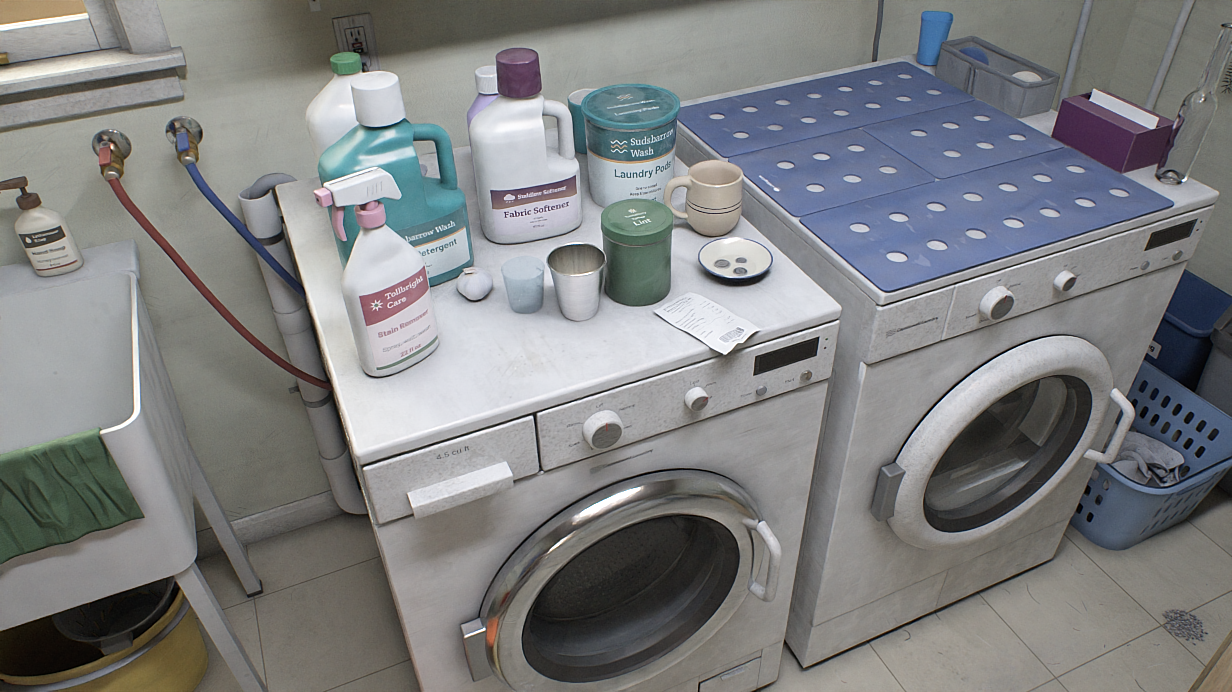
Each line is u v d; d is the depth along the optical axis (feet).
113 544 4.499
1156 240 4.859
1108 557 6.935
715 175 4.631
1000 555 6.430
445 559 4.005
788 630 6.235
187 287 5.811
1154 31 7.803
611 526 4.106
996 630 6.453
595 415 3.829
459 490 3.663
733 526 4.535
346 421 3.582
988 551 6.293
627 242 3.920
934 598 6.389
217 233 5.688
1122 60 8.158
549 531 4.084
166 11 4.868
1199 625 6.451
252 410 6.550
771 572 4.659
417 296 3.674
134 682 5.729
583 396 3.758
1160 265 5.028
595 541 4.135
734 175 4.559
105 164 4.743
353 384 3.750
